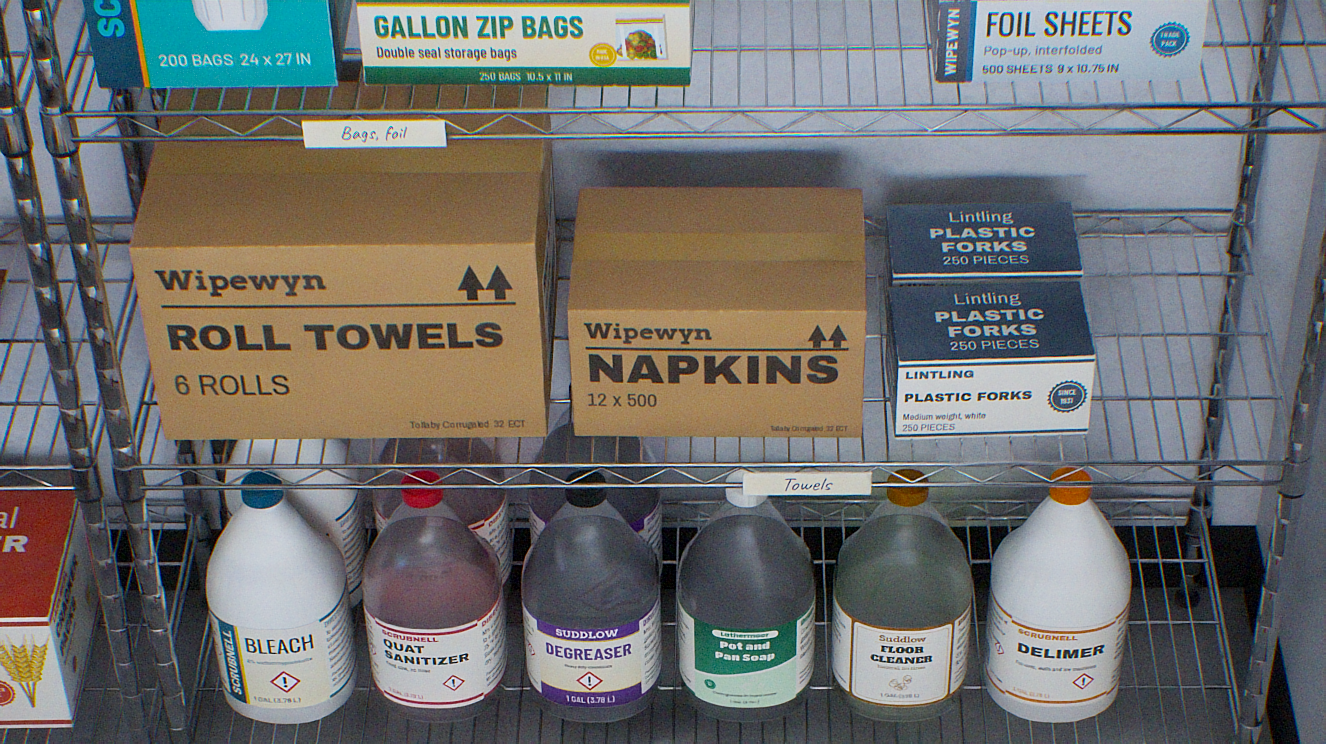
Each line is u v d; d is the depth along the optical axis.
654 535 3.216
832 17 2.986
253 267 2.721
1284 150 3.091
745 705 3.120
